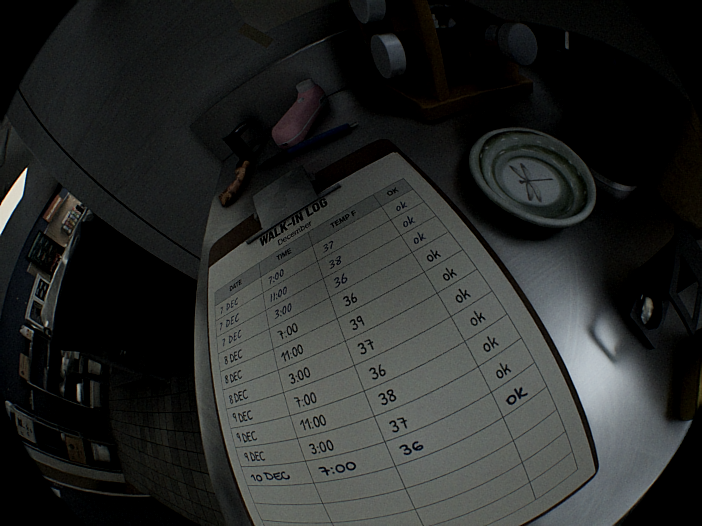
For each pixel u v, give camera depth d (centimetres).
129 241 69.2
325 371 12.3
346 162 20.9
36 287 99.5
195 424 108.1
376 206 16.6
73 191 24.2
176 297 88.3
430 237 13.9
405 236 14.6
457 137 17.9
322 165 22.7
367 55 28.4
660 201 6.3
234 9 17.3
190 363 113.1
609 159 8.5
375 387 11.0
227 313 17.3
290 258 17.4
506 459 6.6
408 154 18.9
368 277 14.2
